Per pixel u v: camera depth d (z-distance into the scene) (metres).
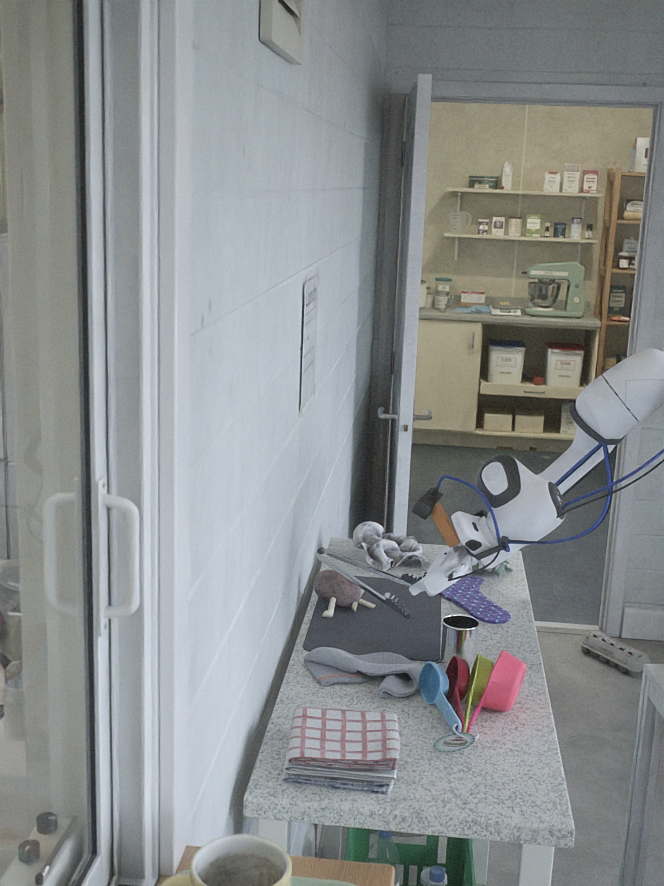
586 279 7.488
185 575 1.074
